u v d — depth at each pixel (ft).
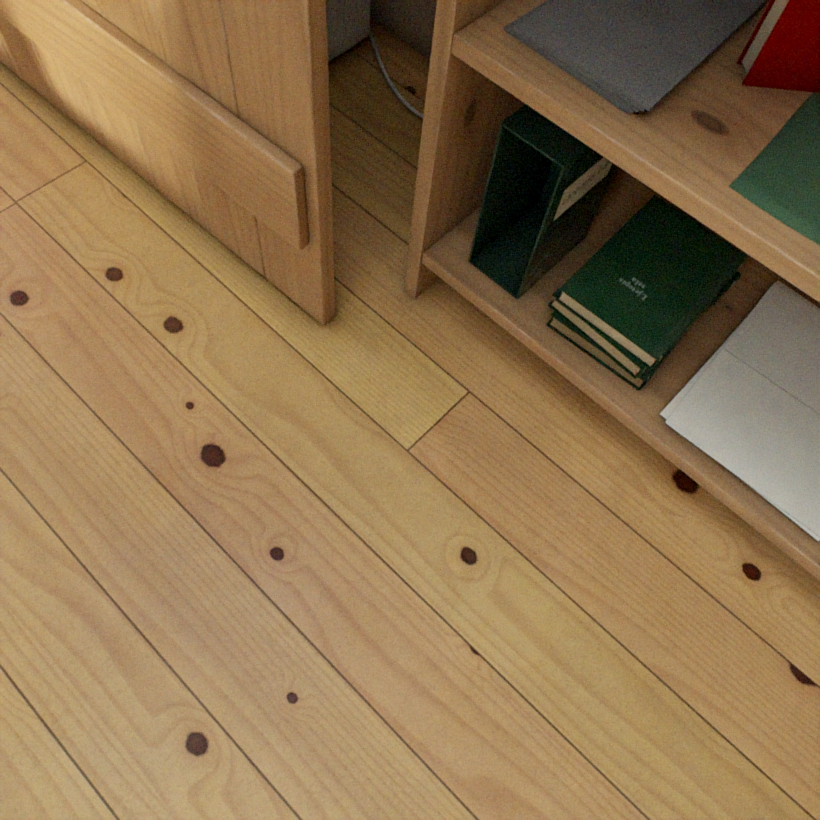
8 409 2.833
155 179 3.301
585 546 2.745
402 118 3.769
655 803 2.351
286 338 3.082
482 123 2.590
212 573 2.593
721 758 2.429
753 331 2.844
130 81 2.670
